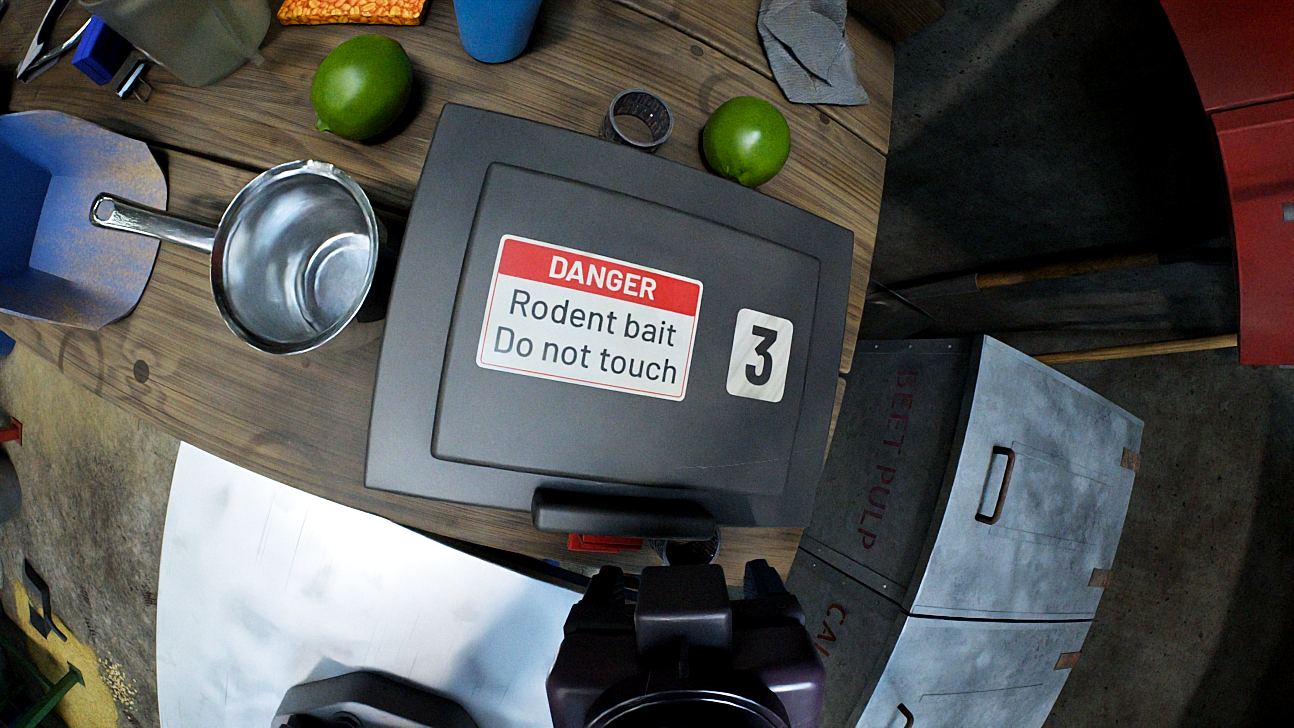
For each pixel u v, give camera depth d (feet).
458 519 0.895
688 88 1.037
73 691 1.592
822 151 1.173
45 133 0.322
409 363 0.619
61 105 0.426
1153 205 1.271
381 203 0.836
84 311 0.508
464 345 0.618
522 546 0.940
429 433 0.631
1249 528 1.038
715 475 0.748
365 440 0.831
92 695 1.763
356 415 0.824
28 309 0.358
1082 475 1.927
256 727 0.845
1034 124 1.370
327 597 0.968
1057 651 1.869
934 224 2.546
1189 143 0.832
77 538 2.054
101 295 0.567
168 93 0.602
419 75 0.832
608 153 0.705
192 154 0.693
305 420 0.787
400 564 1.039
